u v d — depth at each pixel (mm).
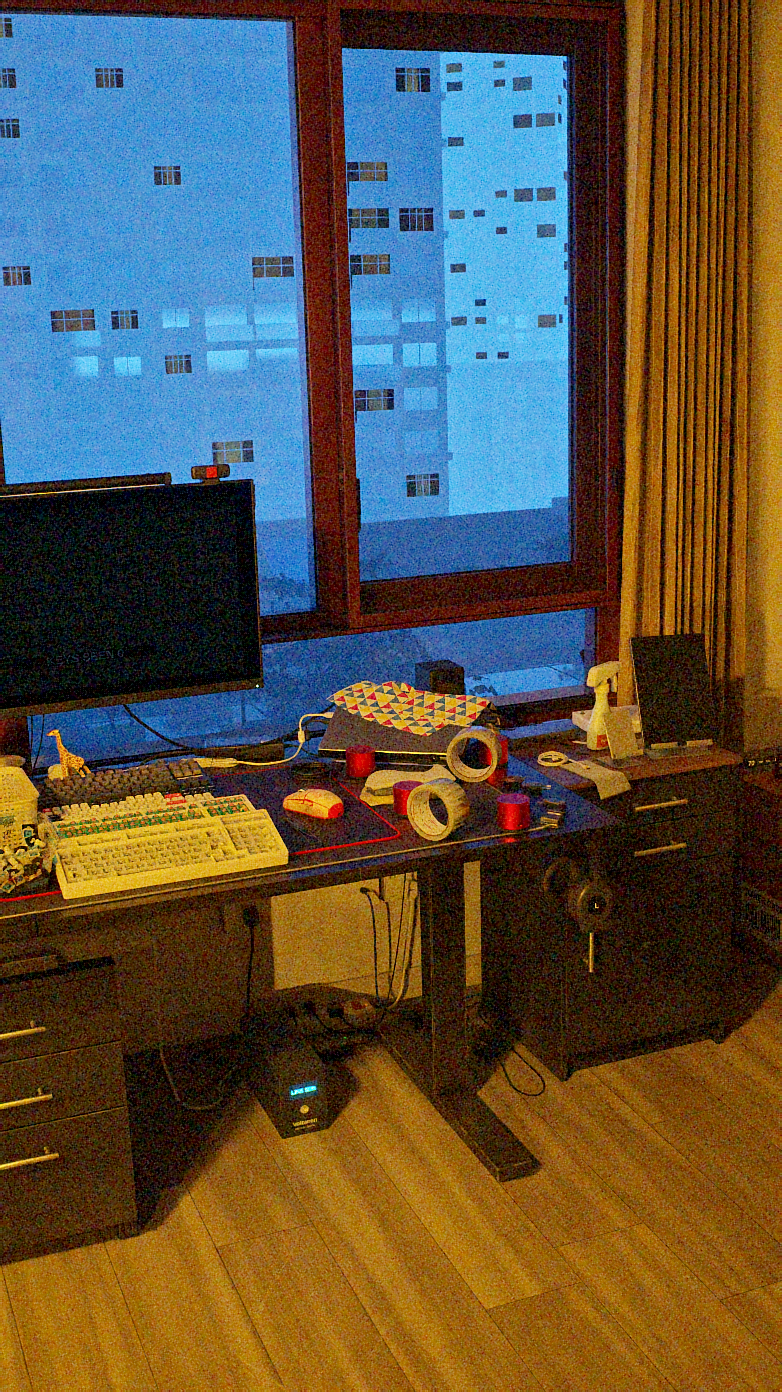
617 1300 2594
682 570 3708
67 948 2445
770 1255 2701
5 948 2406
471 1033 3508
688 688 3332
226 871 2581
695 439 3634
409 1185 2960
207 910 3519
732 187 3493
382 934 3707
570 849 3183
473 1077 3369
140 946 2492
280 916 3593
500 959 3571
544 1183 2952
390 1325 2548
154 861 2577
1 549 2825
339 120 3223
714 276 3531
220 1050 3525
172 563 2953
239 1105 3278
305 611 3540
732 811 3319
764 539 3862
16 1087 2609
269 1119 3218
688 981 3382
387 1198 2918
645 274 3467
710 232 3514
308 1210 2886
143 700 2994
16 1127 2632
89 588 2904
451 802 2675
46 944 2430
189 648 3006
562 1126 3156
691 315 3537
